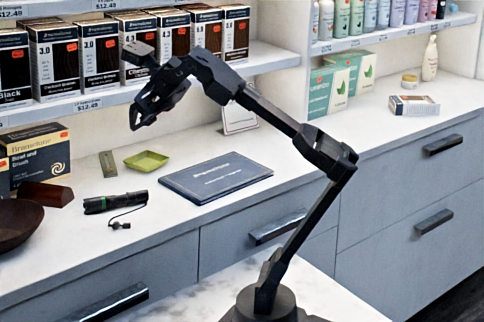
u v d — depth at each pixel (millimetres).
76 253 1378
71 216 1510
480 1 2652
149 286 1523
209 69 1202
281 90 2081
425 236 2395
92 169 1729
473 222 2647
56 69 1473
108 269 1430
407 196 2240
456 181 2465
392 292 2319
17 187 1589
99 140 1812
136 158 1777
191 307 1451
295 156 1880
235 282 1540
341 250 2036
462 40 2740
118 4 1511
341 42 2103
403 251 2308
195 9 1735
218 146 1910
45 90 1468
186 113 1998
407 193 2235
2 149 1563
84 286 1400
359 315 1461
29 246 1396
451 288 2811
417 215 2319
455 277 2645
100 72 1550
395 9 2315
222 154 1860
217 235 1635
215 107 2074
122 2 1517
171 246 1538
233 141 1950
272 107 1245
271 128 2065
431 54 2614
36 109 1441
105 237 1436
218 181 1677
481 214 2682
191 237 1575
